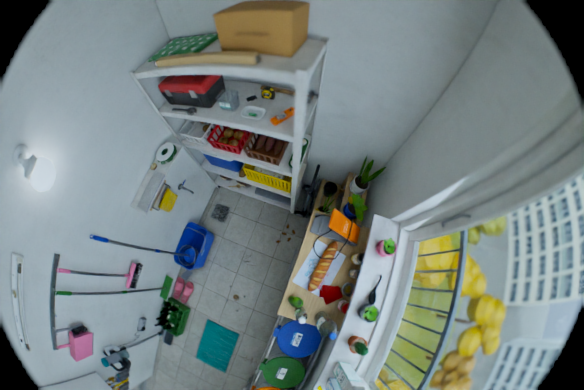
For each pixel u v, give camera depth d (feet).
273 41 1.556
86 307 1.877
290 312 3.110
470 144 1.287
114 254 2.823
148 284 4.149
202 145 4.050
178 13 1.707
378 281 2.613
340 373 1.923
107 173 2.331
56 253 1.307
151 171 3.395
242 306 5.462
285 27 1.354
